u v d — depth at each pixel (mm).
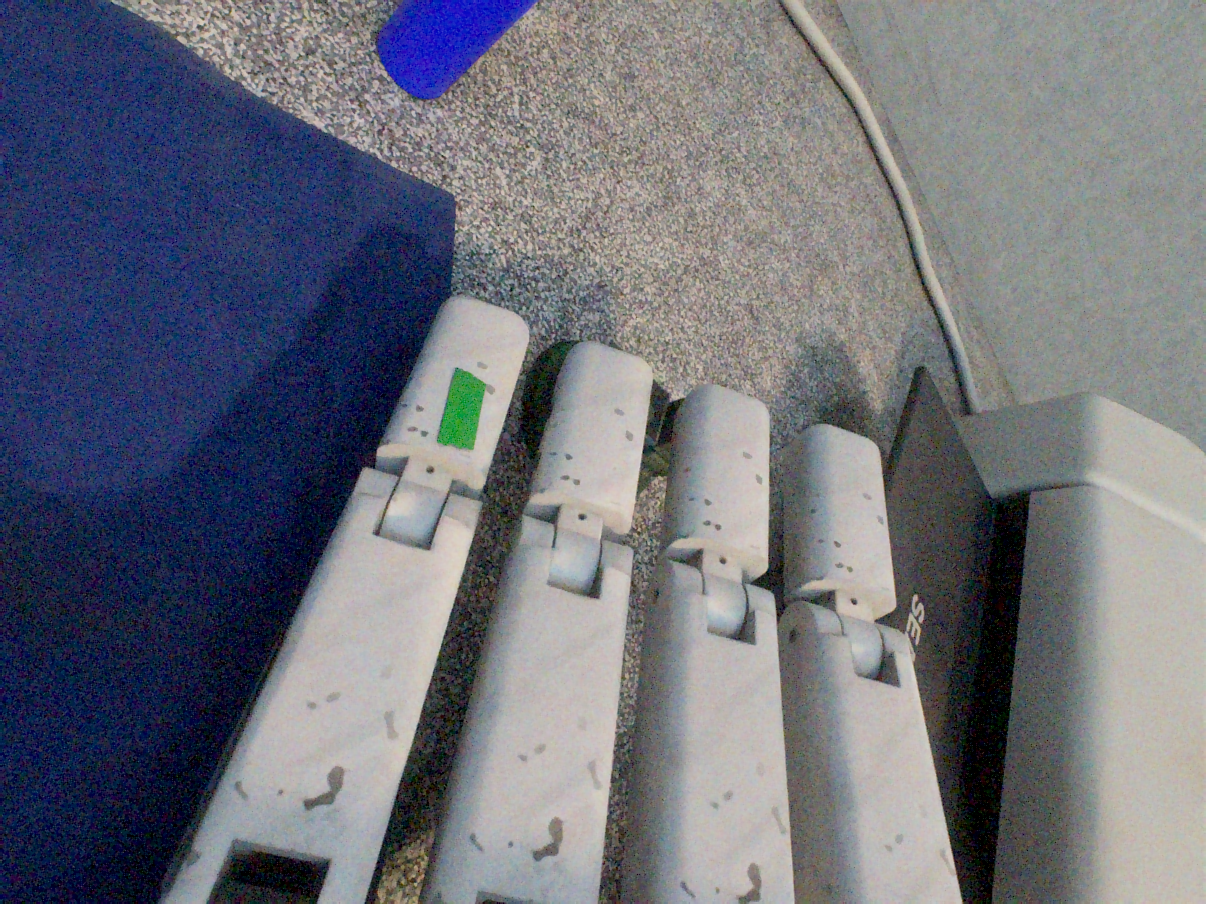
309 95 122
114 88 94
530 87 163
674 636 82
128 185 93
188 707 77
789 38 278
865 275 284
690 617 83
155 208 94
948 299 355
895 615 167
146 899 76
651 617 90
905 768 80
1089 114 322
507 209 150
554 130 166
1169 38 294
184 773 78
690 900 63
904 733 83
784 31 276
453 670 120
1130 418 244
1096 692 172
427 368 92
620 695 145
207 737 79
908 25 333
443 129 142
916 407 203
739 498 97
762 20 263
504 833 62
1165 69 301
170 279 93
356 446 112
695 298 194
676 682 78
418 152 137
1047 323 389
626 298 173
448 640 120
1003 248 375
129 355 88
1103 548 203
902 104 354
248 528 95
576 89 175
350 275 118
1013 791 163
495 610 81
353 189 122
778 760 75
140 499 85
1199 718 173
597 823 65
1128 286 359
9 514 73
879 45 343
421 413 88
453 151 143
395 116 134
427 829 111
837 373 248
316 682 64
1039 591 201
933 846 75
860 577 96
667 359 180
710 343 195
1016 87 328
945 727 174
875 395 268
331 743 62
